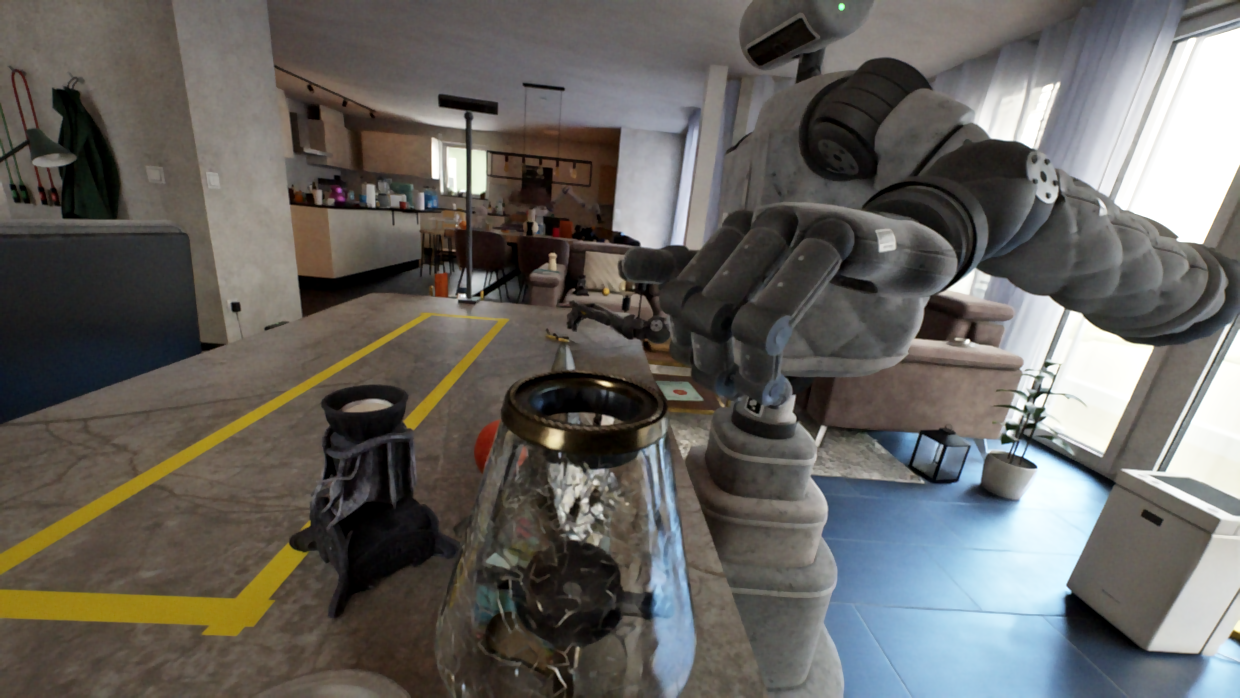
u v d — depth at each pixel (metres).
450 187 9.105
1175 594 1.277
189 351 0.999
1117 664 1.295
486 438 0.522
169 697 0.294
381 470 0.376
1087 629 1.408
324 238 4.815
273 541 0.430
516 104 6.243
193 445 0.569
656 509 0.178
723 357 0.196
